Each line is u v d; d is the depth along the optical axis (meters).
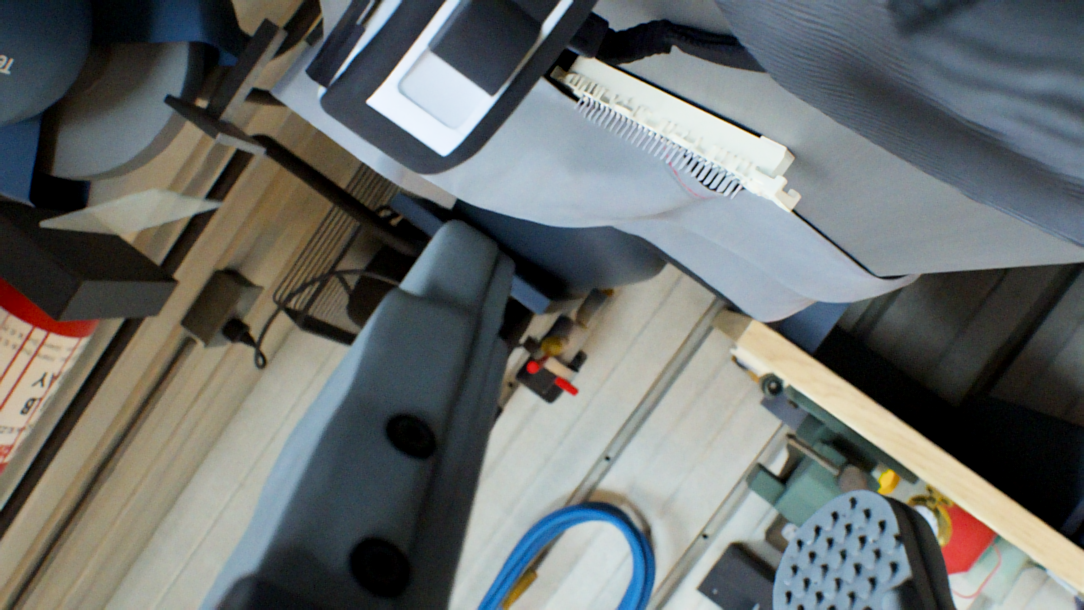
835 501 0.154
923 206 0.186
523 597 1.719
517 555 1.600
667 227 0.395
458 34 0.112
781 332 1.047
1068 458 1.114
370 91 0.120
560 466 1.708
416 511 0.082
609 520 1.575
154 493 1.675
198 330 1.341
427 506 0.085
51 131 0.549
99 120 0.545
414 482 0.084
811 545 0.153
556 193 0.312
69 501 1.374
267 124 1.184
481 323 0.111
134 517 1.664
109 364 1.119
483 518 1.727
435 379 0.097
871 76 0.121
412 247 1.082
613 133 0.295
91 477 1.390
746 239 0.347
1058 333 1.593
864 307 1.635
